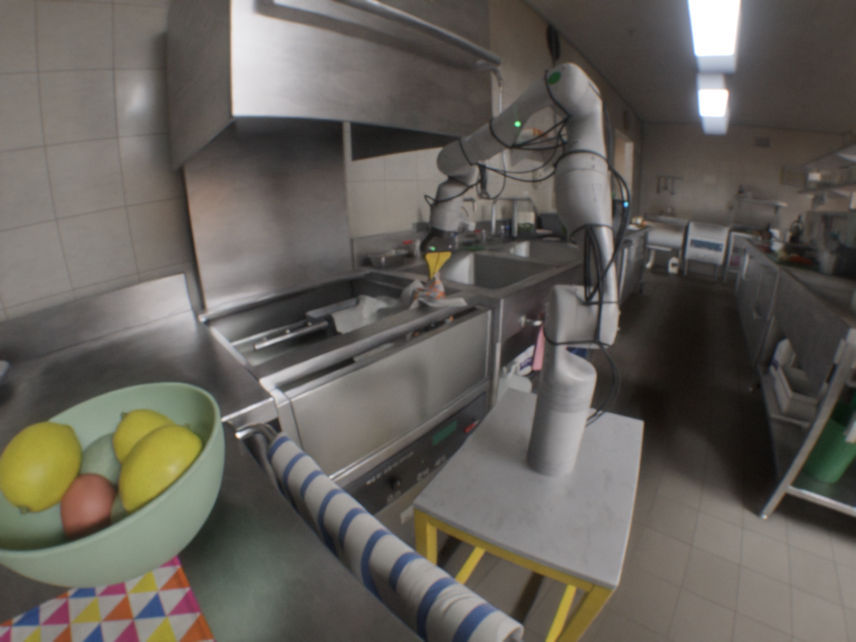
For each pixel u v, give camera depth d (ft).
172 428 0.798
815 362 2.795
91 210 2.291
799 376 4.329
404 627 0.680
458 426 3.217
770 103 8.747
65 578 0.456
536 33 6.624
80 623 0.527
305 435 1.988
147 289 2.794
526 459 1.980
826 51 4.496
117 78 2.103
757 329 6.065
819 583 2.052
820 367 2.634
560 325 1.514
